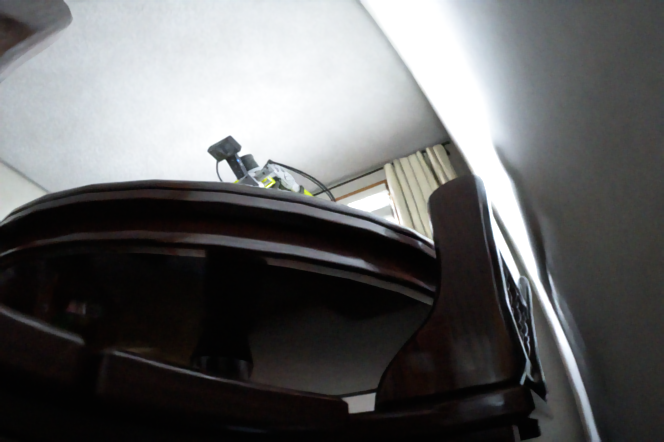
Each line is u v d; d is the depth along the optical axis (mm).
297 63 1676
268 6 1421
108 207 414
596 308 255
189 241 392
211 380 197
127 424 173
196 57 1624
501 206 912
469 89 364
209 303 520
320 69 1706
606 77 87
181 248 396
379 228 480
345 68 1701
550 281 539
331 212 459
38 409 140
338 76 1739
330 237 462
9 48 210
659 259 107
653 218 101
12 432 122
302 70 1710
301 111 1917
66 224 419
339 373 858
